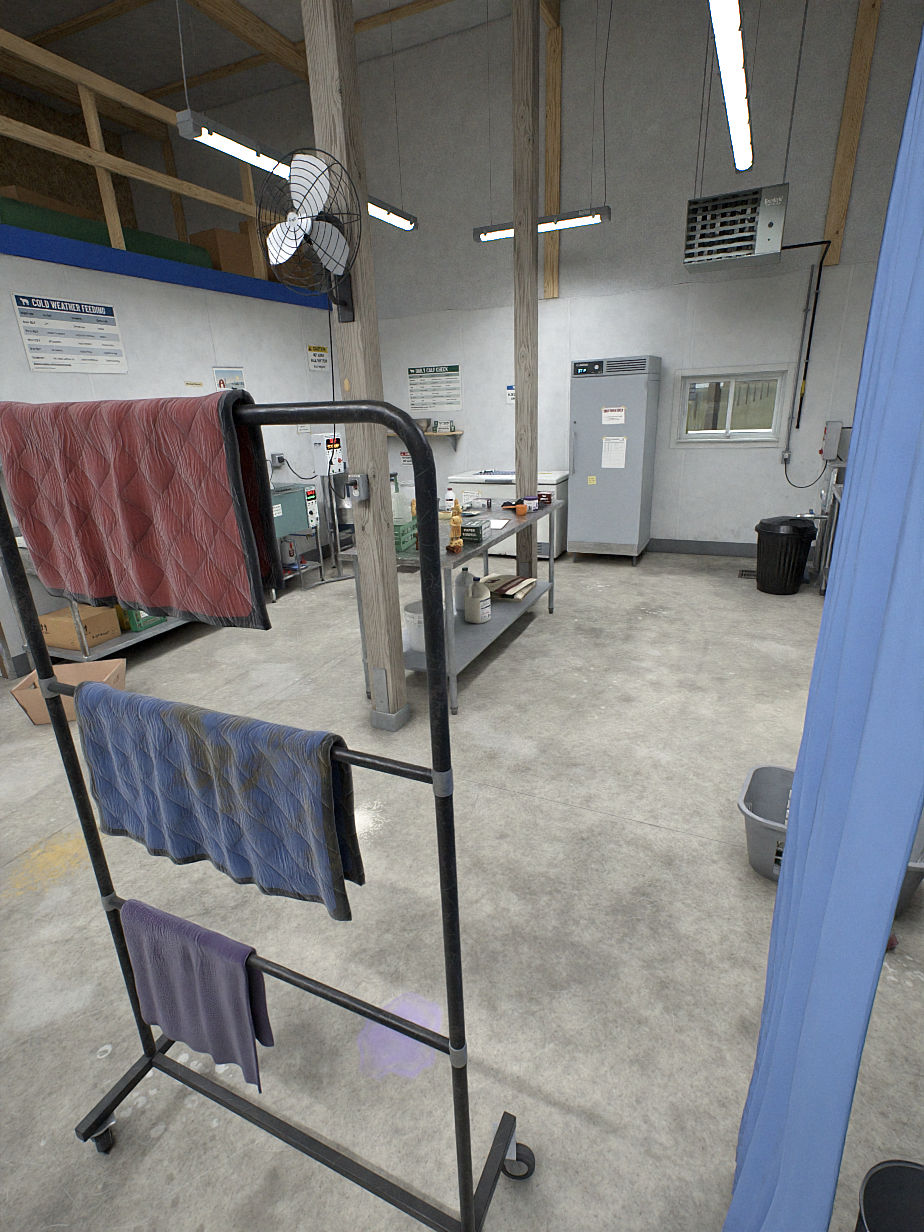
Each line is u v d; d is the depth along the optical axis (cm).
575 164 592.8
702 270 503.5
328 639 466.8
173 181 486.8
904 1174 121.4
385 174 667.0
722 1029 173.2
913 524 55.3
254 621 91.7
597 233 599.3
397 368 735.9
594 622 477.9
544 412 679.0
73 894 231.5
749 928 204.4
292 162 234.4
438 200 654.8
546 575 606.8
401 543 335.1
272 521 91.0
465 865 236.1
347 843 105.8
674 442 632.0
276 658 436.0
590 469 602.4
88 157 428.0
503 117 602.7
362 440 285.3
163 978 140.0
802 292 551.6
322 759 95.0
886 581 70.0
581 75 567.3
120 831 127.3
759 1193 111.9
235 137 348.5
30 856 252.4
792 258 546.0
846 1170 142.6
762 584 527.5
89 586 103.7
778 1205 90.0
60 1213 141.3
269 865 109.5
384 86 642.3
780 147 525.7
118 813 126.3
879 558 70.0
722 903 214.4
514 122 417.8
